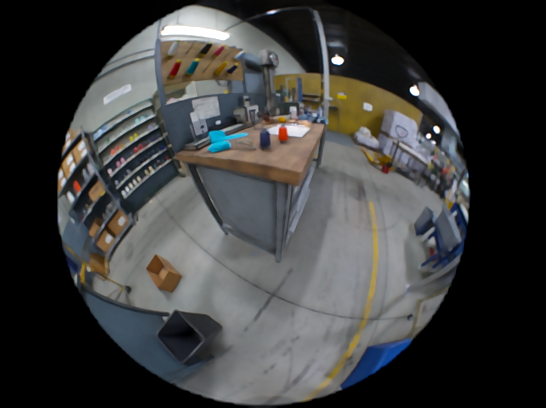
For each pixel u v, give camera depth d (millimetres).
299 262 894
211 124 662
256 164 305
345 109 3163
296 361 241
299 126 643
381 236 872
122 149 911
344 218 1149
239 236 950
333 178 1703
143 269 766
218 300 683
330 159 2200
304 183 611
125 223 1105
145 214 1459
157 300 554
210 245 1071
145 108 982
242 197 590
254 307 649
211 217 1339
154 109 1201
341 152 2503
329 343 310
